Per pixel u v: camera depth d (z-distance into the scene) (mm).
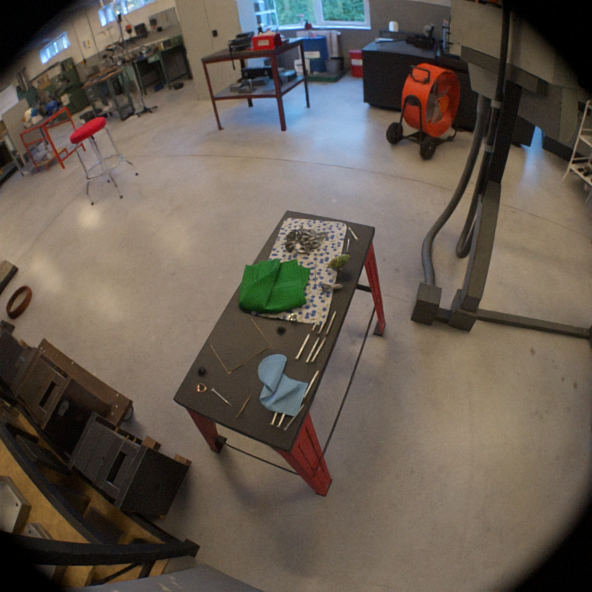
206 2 2661
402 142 2564
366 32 3605
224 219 2132
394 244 1815
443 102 2144
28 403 948
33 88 6319
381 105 3100
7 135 3143
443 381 1299
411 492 1043
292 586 868
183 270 1892
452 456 1096
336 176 2293
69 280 2015
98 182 2906
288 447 670
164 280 1864
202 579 751
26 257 2344
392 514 1003
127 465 854
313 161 2461
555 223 1802
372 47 2616
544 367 1227
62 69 5334
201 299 1740
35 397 963
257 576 904
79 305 1847
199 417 840
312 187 2235
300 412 717
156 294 1806
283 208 2122
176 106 4072
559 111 700
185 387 784
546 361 1242
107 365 1550
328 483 1087
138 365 1533
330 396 1340
